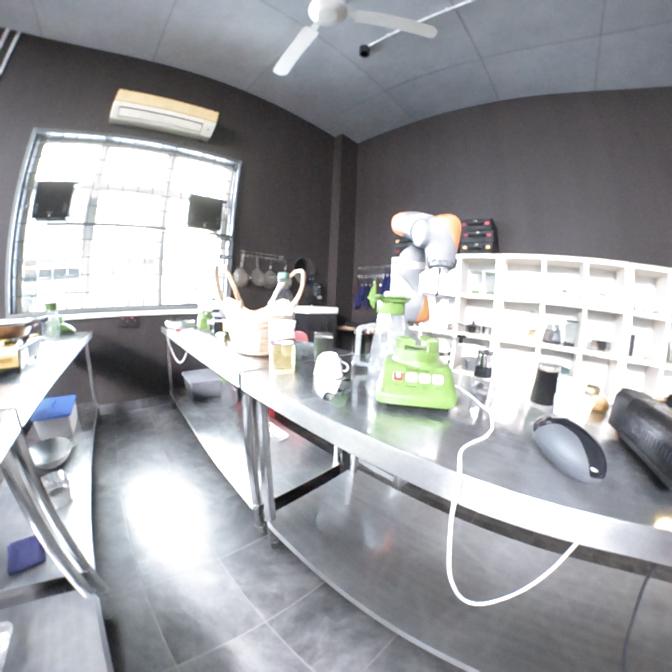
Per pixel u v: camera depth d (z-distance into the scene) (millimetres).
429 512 871
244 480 1041
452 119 2258
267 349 971
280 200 2790
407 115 2506
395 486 1165
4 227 816
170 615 437
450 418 475
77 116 964
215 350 1057
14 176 749
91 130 1125
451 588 506
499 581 484
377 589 540
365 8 948
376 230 3320
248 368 799
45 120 758
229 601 567
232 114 2069
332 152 3223
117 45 815
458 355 2551
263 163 2516
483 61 1279
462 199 2427
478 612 397
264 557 802
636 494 152
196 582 611
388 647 427
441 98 2041
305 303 3231
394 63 1617
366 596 516
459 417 478
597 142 1173
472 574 541
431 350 567
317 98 2303
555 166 1603
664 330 949
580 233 1597
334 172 3275
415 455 348
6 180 704
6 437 212
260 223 2666
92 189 1327
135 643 285
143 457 1311
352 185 3399
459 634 343
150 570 590
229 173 2346
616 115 894
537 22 607
